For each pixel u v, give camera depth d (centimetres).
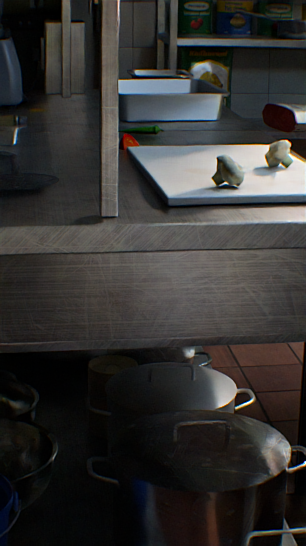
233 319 142.5
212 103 218.6
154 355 227.1
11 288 136.7
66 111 233.7
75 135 199.3
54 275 136.9
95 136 198.2
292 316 143.6
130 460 162.2
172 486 155.1
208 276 140.0
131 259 137.7
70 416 230.6
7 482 162.2
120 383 202.0
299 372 314.3
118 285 138.6
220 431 171.1
